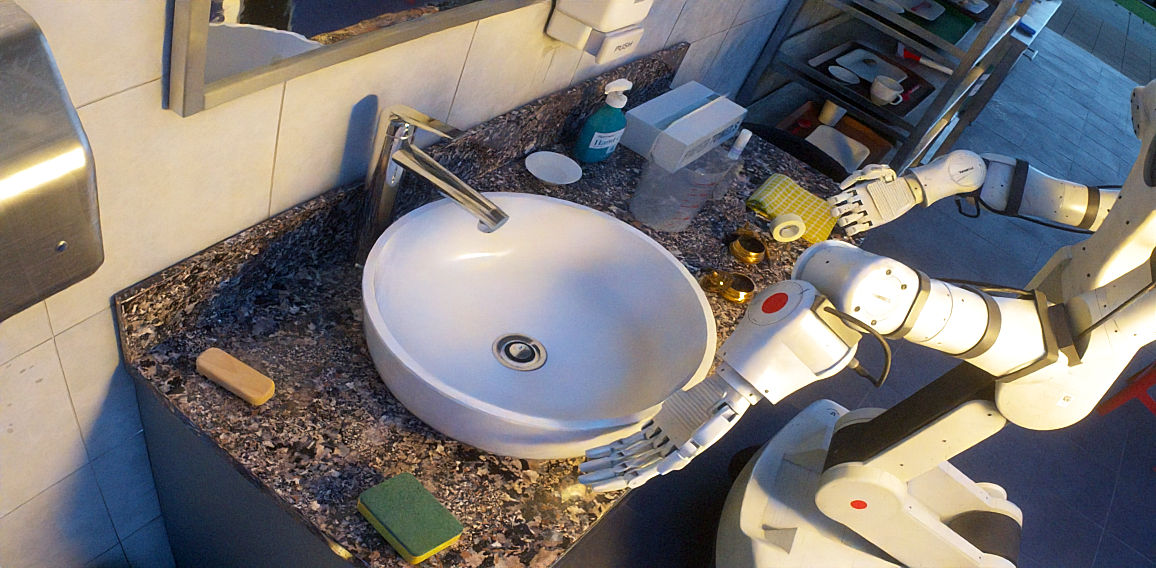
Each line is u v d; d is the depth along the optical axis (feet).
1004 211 4.275
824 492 4.759
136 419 3.446
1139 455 8.273
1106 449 8.189
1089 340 2.909
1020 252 10.671
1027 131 14.039
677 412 2.790
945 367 8.436
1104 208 4.158
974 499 5.152
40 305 2.514
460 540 2.919
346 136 3.336
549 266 3.893
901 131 6.890
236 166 2.911
